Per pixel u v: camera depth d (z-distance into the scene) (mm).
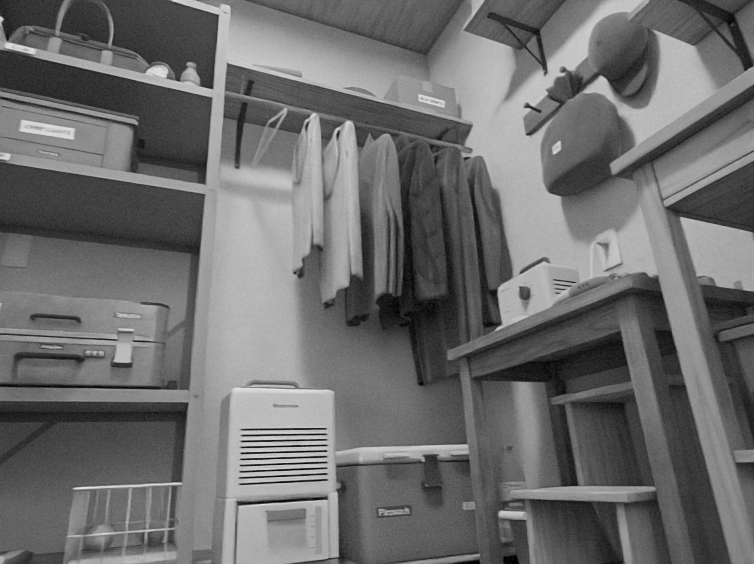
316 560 1339
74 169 1437
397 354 2179
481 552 1400
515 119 2079
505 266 2043
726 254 1249
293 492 1369
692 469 1063
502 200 2105
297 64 2505
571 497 1055
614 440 1351
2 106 1456
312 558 1328
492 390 2039
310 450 1424
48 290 1739
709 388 858
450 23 2673
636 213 1500
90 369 1282
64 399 1241
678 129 931
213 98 1690
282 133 2333
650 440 970
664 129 958
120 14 1837
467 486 1567
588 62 1713
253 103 1978
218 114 1677
